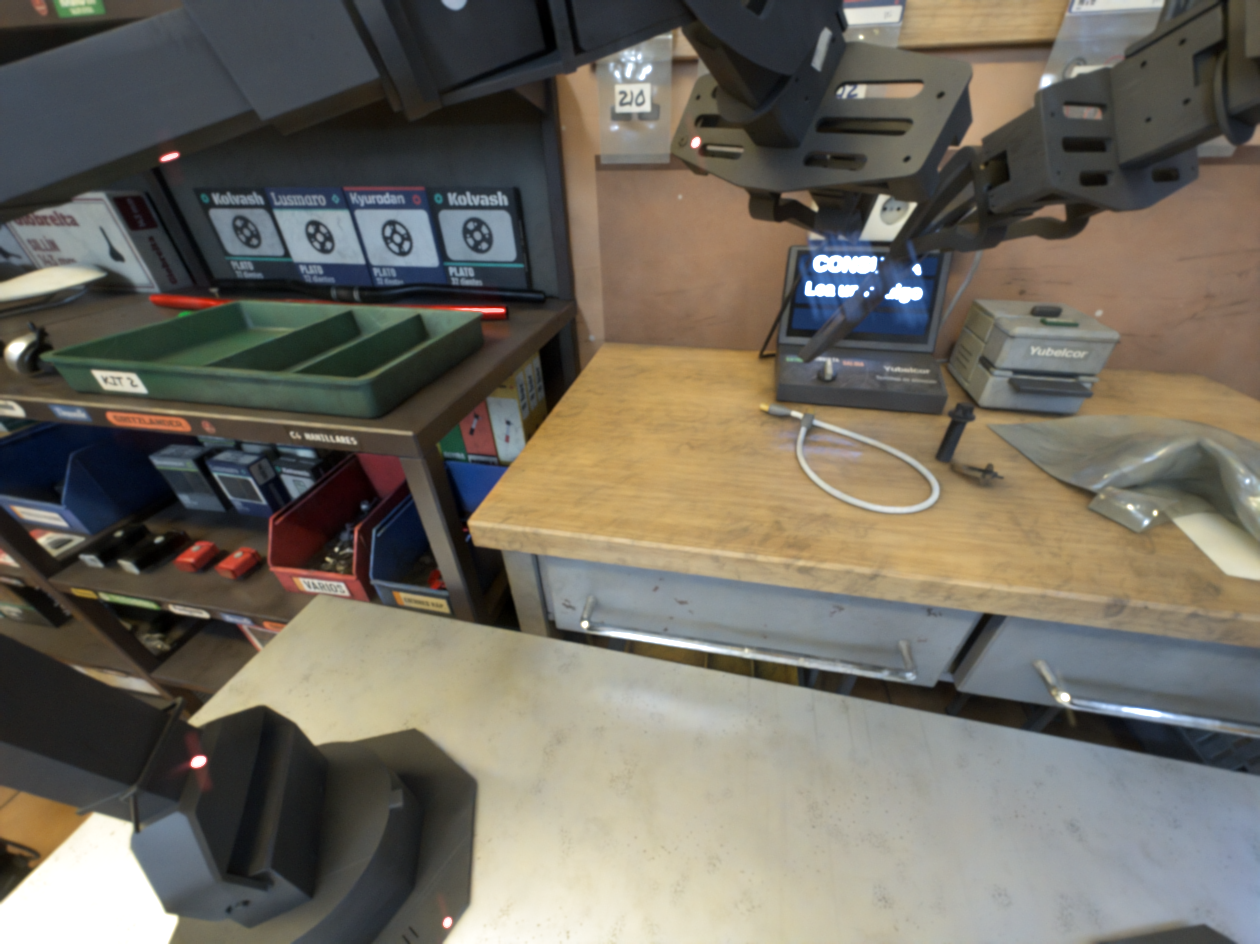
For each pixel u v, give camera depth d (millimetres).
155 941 330
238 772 266
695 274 807
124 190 912
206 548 783
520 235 800
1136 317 722
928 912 338
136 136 117
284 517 722
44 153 113
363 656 519
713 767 420
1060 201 234
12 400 523
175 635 1012
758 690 481
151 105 115
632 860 365
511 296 827
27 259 956
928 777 412
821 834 378
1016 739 438
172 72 114
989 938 327
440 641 534
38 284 823
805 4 165
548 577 498
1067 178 208
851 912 339
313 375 444
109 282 948
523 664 509
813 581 414
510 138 740
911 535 431
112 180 141
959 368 711
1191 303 699
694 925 334
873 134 219
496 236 806
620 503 476
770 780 411
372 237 848
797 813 390
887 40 589
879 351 698
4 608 1016
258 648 892
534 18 143
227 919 278
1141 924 332
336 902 284
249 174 849
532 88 635
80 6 447
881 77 201
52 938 332
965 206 308
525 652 521
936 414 634
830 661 433
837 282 694
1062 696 404
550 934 331
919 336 684
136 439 911
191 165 860
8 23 467
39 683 202
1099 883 351
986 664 449
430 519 507
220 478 873
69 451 968
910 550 415
